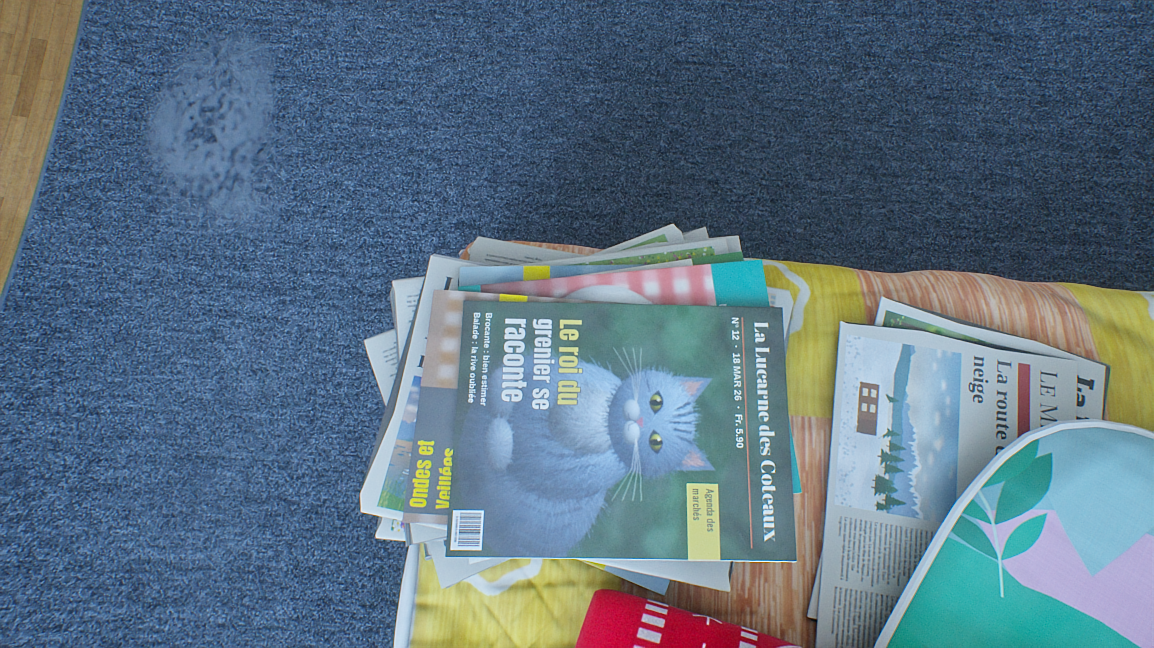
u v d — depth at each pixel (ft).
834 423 2.184
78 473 3.789
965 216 4.292
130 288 4.047
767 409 1.928
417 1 4.569
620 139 4.363
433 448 1.891
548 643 2.070
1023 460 1.948
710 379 1.945
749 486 1.875
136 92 4.354
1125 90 4.531
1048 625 1.823
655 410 1.919
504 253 2.254
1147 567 1.842
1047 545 1.855
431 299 2.068
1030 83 4.534
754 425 1.916
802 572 2.120
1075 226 4.294
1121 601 1.828
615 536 1.834
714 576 1.896
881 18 4.628
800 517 2.160
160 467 3.805
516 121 4.375
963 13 4.653
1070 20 4.653
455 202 4.230
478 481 1.858
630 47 4.526
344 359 3.976
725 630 1.911
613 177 4.298
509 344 1.955
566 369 1.941
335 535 3.741
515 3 4.585
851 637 2.033
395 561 3.717
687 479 1.876
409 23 4.527
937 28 4.620
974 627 1.839
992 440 2.183
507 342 1.956
